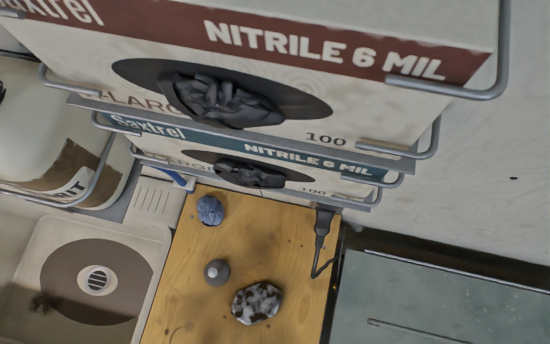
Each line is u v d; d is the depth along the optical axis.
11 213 1.047
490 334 0.677
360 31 0.131
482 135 0.326
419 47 0.131
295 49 0.149
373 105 0.177
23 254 1.116
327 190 0.344
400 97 0.165
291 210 0.772
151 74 0.201
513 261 0.831
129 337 1.033
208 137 0.279
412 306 0.698
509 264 0.877
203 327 0.705
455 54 0.131
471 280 0.709
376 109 0.180
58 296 1.076
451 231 0.695
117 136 0.451
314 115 0.202
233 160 0.318
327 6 0.133
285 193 0.372
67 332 1.044
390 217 0.702
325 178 0.309
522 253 0.733
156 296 0.726
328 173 0.294
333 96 0.178
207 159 0.338
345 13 0.132
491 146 0.341
